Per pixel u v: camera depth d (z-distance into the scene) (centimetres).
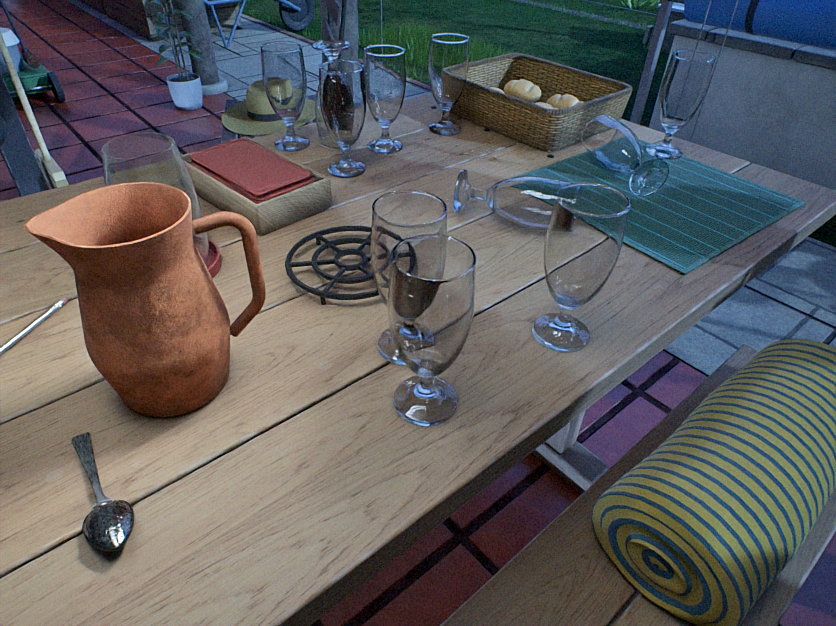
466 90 120.4
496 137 117.7
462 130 120.4
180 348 51.5
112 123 321.2
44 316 68.3
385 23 533.2
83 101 348.3
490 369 63.7
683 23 273.6
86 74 391.8
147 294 48.1
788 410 79.8
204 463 53.4
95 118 326.6
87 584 44.0
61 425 56.1
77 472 51.9
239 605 43.0
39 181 227.0
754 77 259.2
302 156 107.9
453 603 117.6
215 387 58.1
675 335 73.4
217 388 58.6
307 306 71.9
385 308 71.9
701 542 64.3
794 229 90.2
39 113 330.8
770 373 87.5
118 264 45.5
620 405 162.3
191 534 47.4
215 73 363.5
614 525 73.9
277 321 69.4
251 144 98.1
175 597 43.4
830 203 97.6
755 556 66.1
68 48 441.0
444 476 52.5
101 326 49.2
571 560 78.6
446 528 130.8
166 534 47.4
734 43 257.0
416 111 128.7
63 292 73.1
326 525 48.3
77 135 307.4
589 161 108.2
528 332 68.9
